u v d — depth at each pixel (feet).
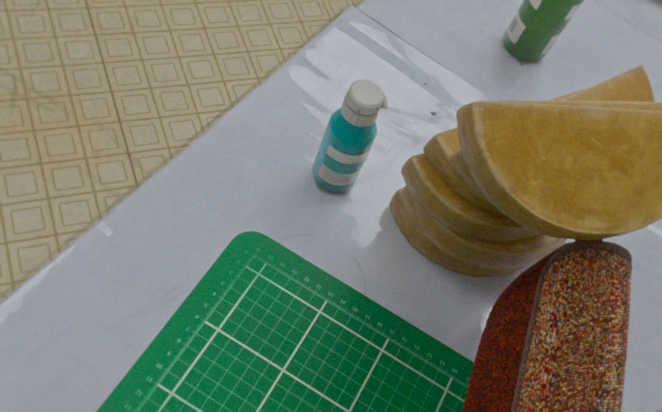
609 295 1.241
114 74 4.935
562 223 1.244
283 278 1.650
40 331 1.471
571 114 1.263
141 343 1.505
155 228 1.652
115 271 1.575
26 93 4.686
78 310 1.511
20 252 4.117
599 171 1.261
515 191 1.234
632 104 1.400
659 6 2.572
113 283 1.559
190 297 1.572
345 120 1.629
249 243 1.677
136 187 4.513
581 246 1.317
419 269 1.765
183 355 1.501
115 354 1.481
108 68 4.949
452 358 1.646
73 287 1.535
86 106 4.743
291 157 1.852
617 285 1.264
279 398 1.501
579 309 1.228
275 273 1.652
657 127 1.292
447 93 2.108
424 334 1.661
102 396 1.432
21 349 1.445
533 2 2.108
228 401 1.473
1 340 1.445
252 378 1.510
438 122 2.041
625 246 1.960
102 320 1.512
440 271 1.776
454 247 1.659
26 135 4.524
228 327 1.556
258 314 1.589
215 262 1.631
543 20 2.117
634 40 2.442
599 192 1.258
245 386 1.498
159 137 4.752
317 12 5.739
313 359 1.564
